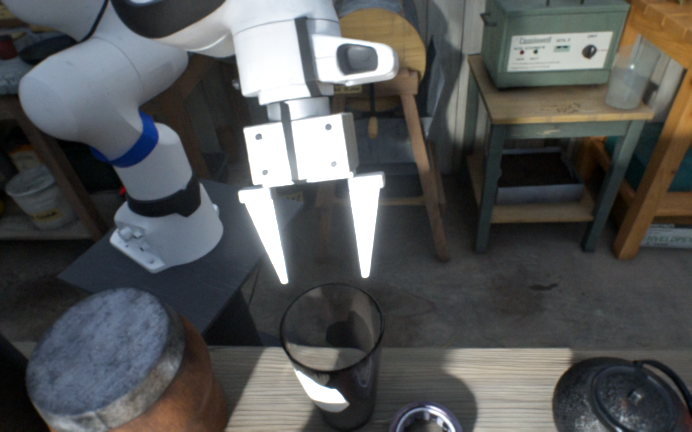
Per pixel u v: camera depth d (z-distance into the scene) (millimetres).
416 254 1739
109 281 755
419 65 1248
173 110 1281
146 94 623
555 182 1648
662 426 339
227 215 870
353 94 1256
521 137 1373
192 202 739
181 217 736
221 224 843
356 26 1186
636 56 1705
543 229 1790
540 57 1348
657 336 1377
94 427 300
